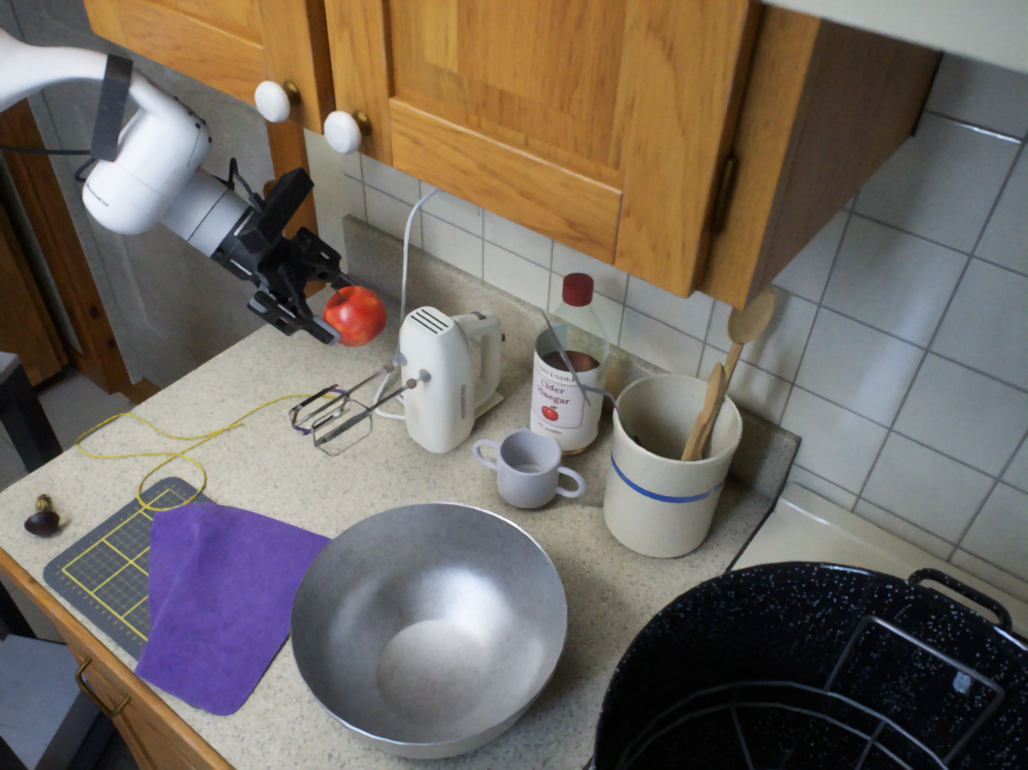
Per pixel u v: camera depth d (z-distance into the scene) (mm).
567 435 1059
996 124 692
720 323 972
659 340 1043
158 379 2425
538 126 560
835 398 930
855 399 915
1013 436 827
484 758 815
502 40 536
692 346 1016
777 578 662
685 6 450
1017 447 831
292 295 987
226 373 1184
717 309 964
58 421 2368
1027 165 694
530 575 871
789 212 542
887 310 838
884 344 859
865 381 896
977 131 704
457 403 1042
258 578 944
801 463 1009
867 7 285
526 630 874
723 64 454
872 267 823
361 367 1200
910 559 949
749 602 681
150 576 942
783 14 443
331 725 834
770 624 708
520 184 590
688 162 499
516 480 984
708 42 453
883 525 983
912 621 663
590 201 560
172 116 838
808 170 534
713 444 979
